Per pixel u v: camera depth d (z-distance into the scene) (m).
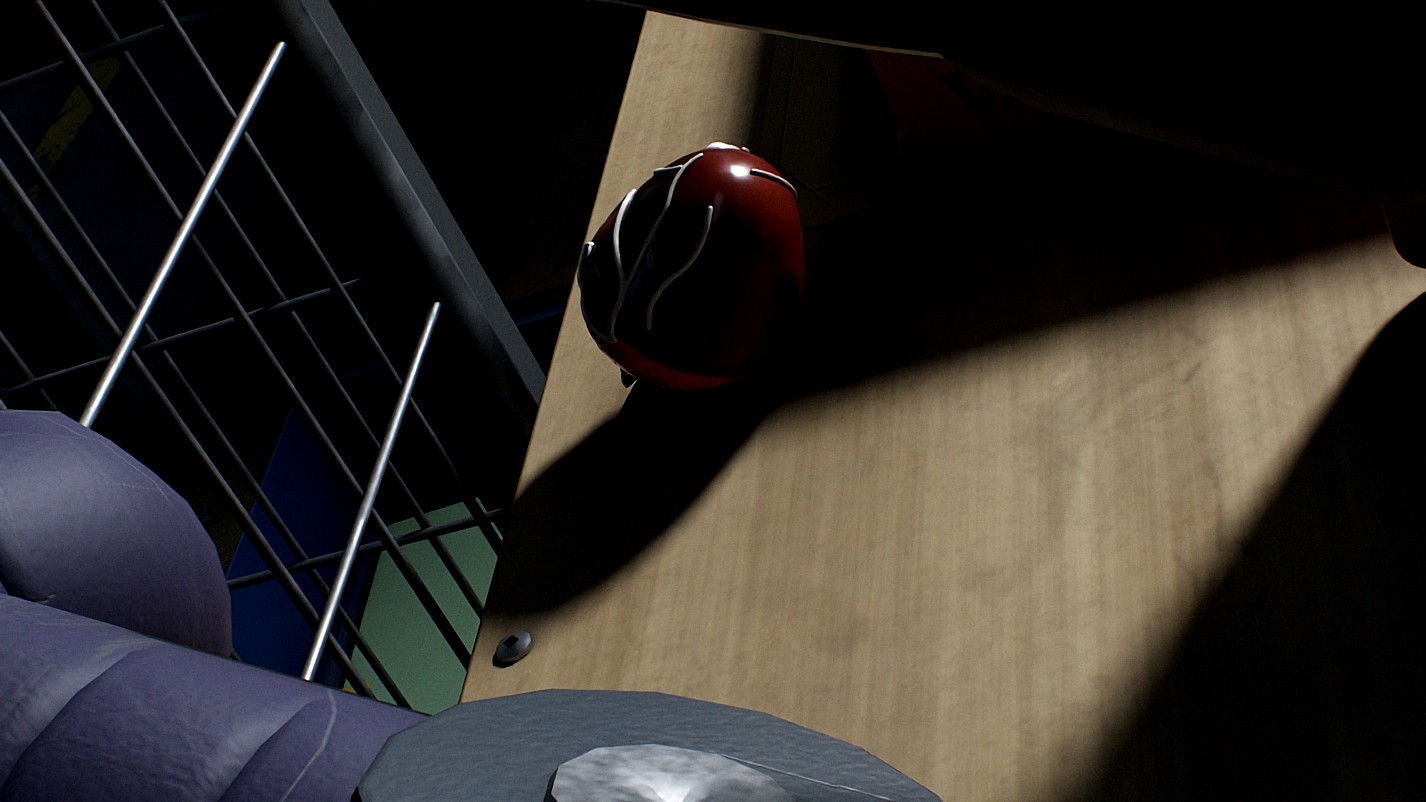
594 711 0.076
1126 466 0.413
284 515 1.472
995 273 0.479
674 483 0.467
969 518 0.420
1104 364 0.439
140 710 0.072
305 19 0.687
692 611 0.432
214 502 1.697
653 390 0.476
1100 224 0.477
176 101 3.016
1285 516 0.386
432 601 0.685
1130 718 0.365
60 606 0.089
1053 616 0.390
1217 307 0.439
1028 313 0.463
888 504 0.433
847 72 0.574
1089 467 0.417
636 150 0.590
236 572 1.402
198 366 1.882
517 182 1.783
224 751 0.071
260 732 0.073
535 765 0.072
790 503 0.446
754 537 0.442
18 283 1.836
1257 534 0.386
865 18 0.054
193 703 0.073
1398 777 0.334
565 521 0.472
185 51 0.637
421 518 0.805
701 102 0.596
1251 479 0.397
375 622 1.447
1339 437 0.396
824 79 0.576
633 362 0.465
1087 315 0.454
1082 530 0.404
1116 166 0.492
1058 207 0.488
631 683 0.423
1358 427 0.396
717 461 0.467
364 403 1.536
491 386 0.755
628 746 0.073
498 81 2.082
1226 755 0.351
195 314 1.961
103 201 2.848
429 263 0.730
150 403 1.865
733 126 0.578
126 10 0.862
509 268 1.679
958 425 0.443
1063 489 0.415
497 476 0.979
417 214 0.725
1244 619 0.371
